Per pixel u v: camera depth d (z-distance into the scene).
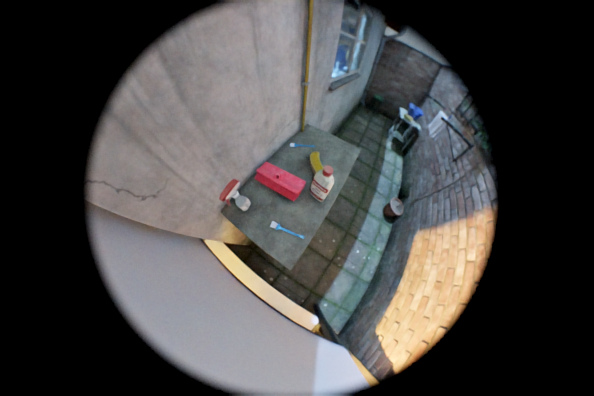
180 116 0.224
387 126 2.378
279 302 0.878
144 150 0.182
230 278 0.531
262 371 0.135
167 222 0.334
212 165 0.417
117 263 0.109
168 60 0.108
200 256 0.495
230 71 0.249
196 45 0.128
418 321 0.333
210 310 0.255
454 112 0.615
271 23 0.192
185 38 0.096
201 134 0.311
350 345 0.613
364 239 1.323
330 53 0.514
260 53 0.267
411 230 0.965
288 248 0.521
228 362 0.122
